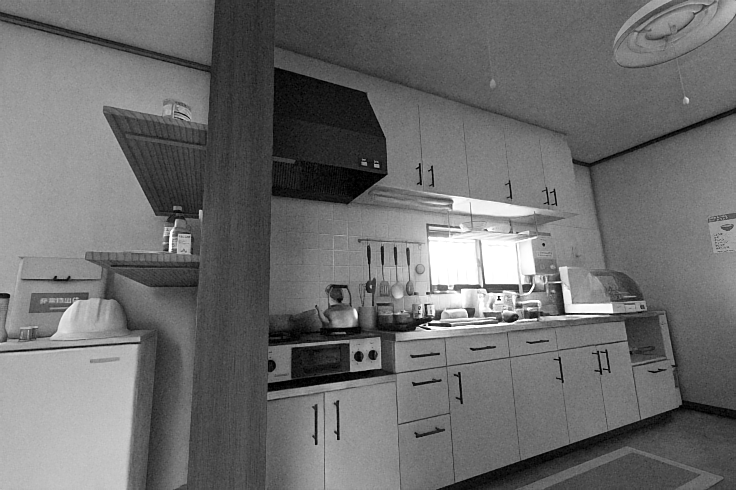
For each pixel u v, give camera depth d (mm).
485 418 1740
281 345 1397
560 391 2021
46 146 1567
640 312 2760
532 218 2797
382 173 1709
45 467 990
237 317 675
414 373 1601
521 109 2508
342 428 1405
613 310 2549
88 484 1025
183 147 991
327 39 1788
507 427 1794
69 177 1585
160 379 1605
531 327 1989
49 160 1563
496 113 2550
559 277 3041
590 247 3333
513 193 2445
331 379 1477
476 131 2385
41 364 1025
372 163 1690
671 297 2902
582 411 2076
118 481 1056
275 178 1901
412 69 2039
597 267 3091
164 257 809
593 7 1646
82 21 1627
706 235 2717
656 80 2223
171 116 963
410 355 1607
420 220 2453
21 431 981
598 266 3338
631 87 2288
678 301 2857
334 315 1626
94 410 1061
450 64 2007
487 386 1782
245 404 655
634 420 2291
